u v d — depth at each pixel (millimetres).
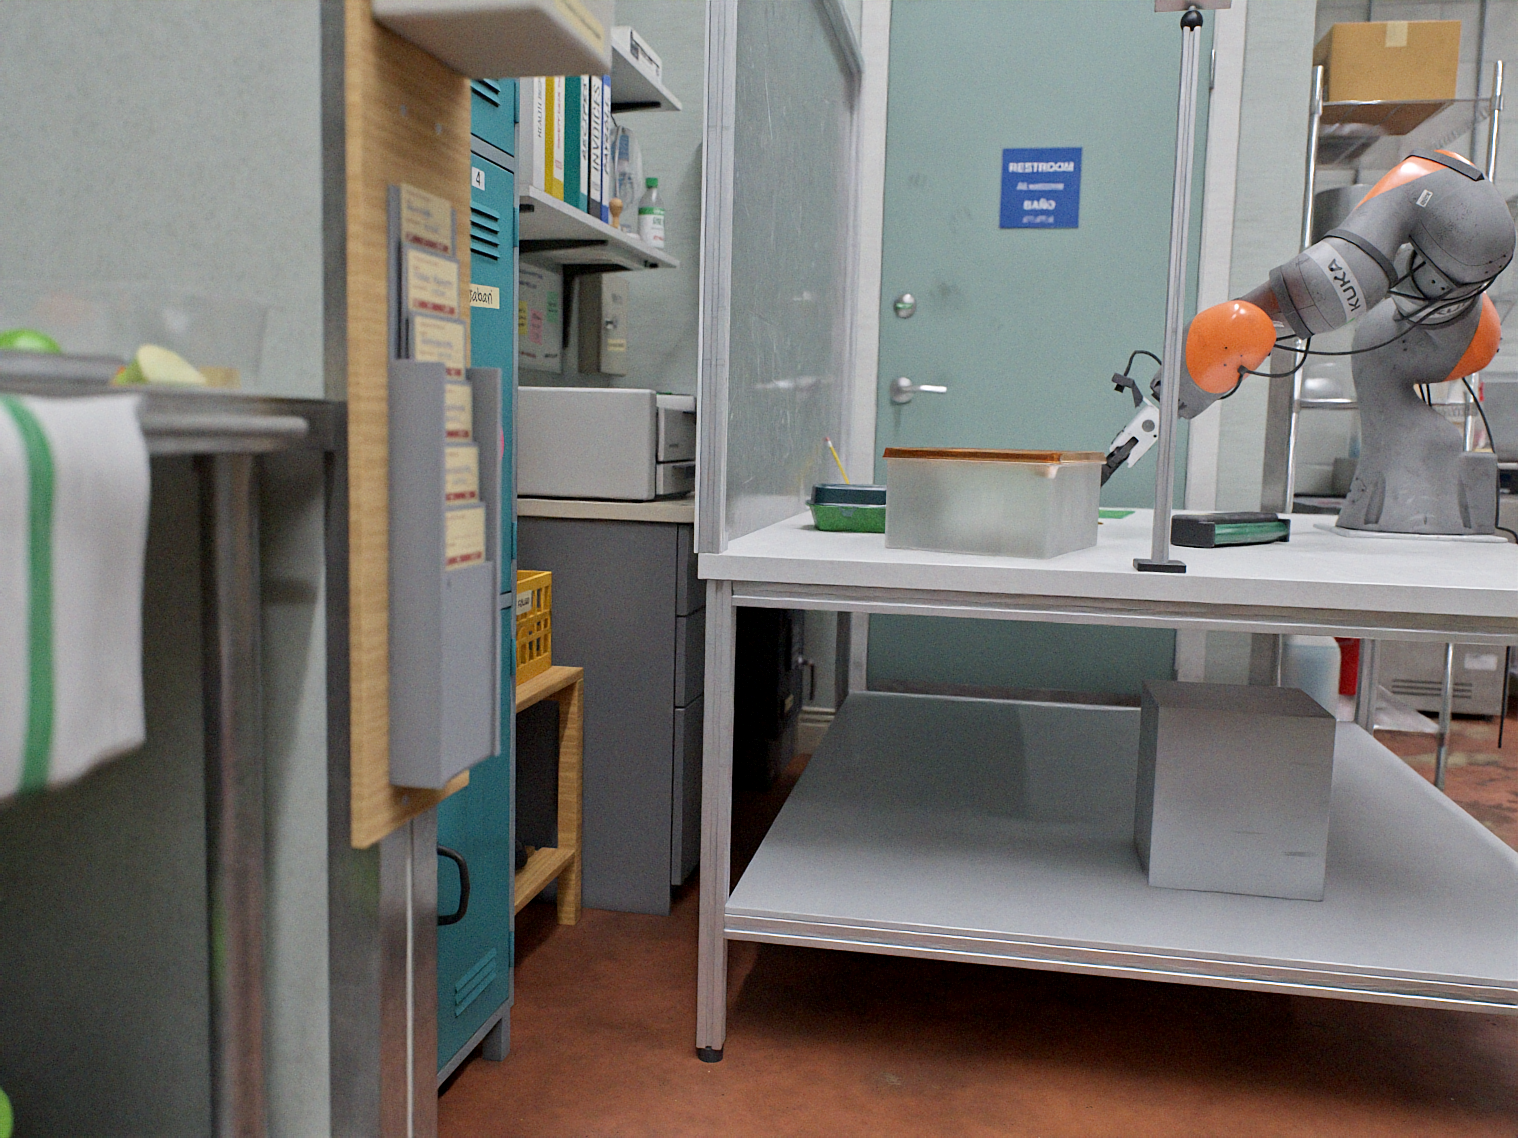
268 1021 1070
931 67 3350
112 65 1013
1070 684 3434
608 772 2356
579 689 2270
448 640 1017
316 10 974
